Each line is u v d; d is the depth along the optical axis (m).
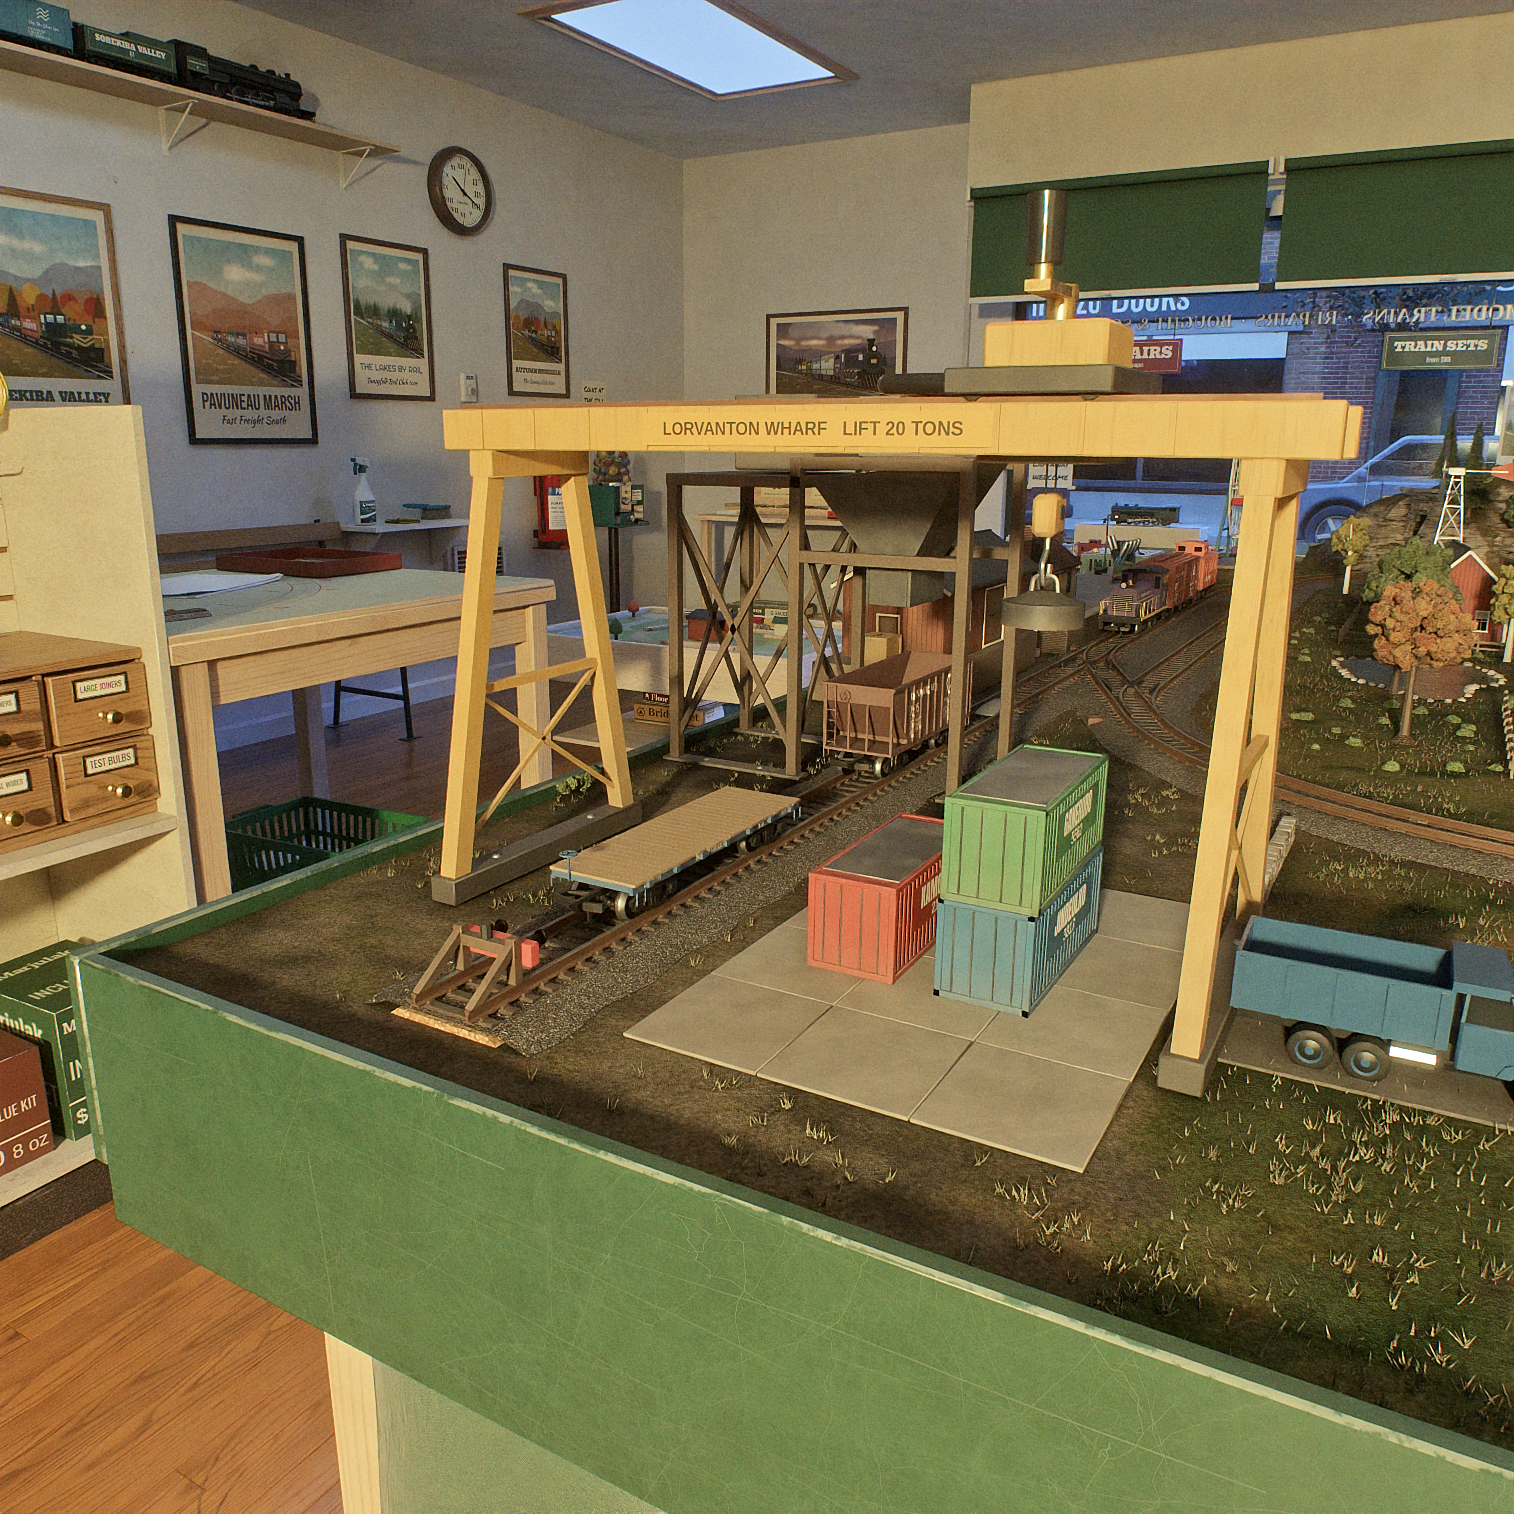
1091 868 0.679
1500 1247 0.431
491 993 0.618
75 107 3.747
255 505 4.517
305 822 2.734
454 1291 0.534
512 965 0.603
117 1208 0.676
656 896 0.703
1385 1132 0.505
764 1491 0.463
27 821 1.652
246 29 4.218
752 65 4.876
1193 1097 0.533
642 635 4.297
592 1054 0.569
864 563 0.963
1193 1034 0.531
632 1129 0.507
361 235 4.773
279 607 2.087
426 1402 0.600
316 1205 0.574
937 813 0.942
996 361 0.579
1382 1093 0.532
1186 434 0.523
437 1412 0.598
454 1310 0.537
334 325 4.719
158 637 1.754
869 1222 0.447
